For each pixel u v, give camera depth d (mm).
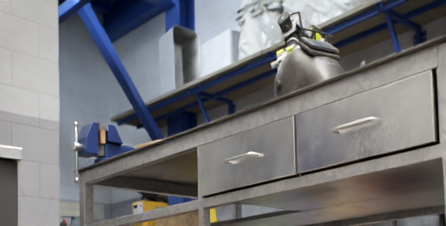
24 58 4178
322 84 1852
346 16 4530
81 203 2910
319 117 1850
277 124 1976
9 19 4124
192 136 2314
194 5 6831
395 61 1680
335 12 4649
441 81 1578
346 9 4605
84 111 7768
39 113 4224
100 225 2777
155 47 7352
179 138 2373
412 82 1624
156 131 6376
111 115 8025
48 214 4214
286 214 2761
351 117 1763
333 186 2097
